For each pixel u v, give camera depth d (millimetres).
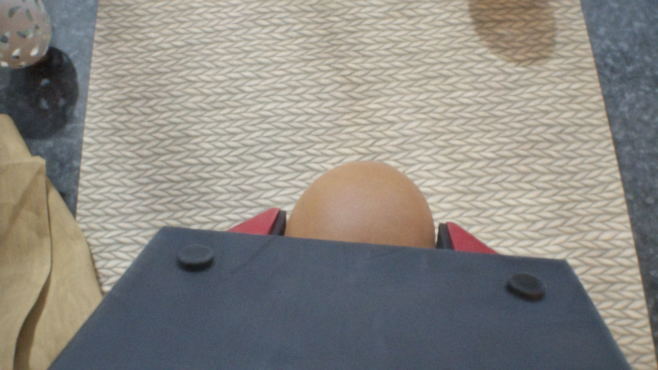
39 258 266
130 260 265
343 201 146
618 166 265
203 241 98
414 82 281
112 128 286
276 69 289
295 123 279
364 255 95
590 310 82
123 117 288
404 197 150
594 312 82
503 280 89
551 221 255
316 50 291
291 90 285
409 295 84
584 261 249
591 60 278
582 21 285
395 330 76
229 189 272
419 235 148
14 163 268
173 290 83
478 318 79
